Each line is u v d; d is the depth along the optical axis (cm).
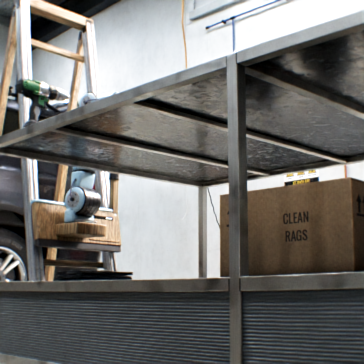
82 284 171.5
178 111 184.3
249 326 130.0
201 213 299.9
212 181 296.3
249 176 281.9
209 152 238.5
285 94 169.4
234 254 134.6
